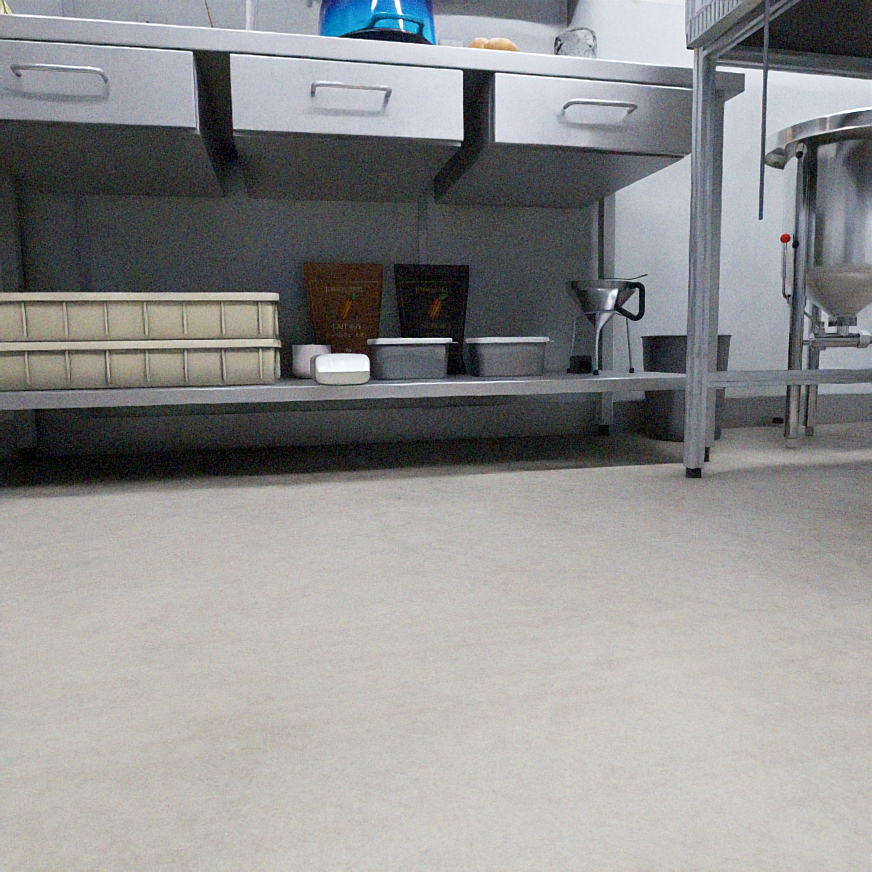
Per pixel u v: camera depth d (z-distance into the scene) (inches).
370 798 15.87
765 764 16.88
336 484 54.03
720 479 53.66
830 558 33.23
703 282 52.72
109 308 52.66
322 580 31.26
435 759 17.37
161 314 53.58
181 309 53.86
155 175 60.27
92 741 18.33
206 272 72.54
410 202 73.21
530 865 13.69
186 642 24.67
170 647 24.26
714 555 34.07
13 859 13.97
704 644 23.85
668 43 80.60
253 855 14.07
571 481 53.81
